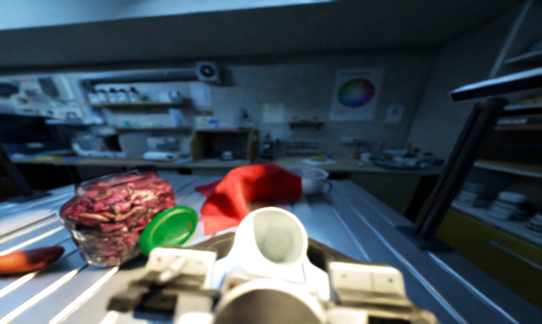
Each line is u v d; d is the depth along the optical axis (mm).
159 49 1126
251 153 937
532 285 465
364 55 1138
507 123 557
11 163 408
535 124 496
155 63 1317
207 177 655
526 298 475
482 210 656
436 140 1068
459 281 209
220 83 1315
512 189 709
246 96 1336
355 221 338
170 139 1495
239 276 71
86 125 1522
